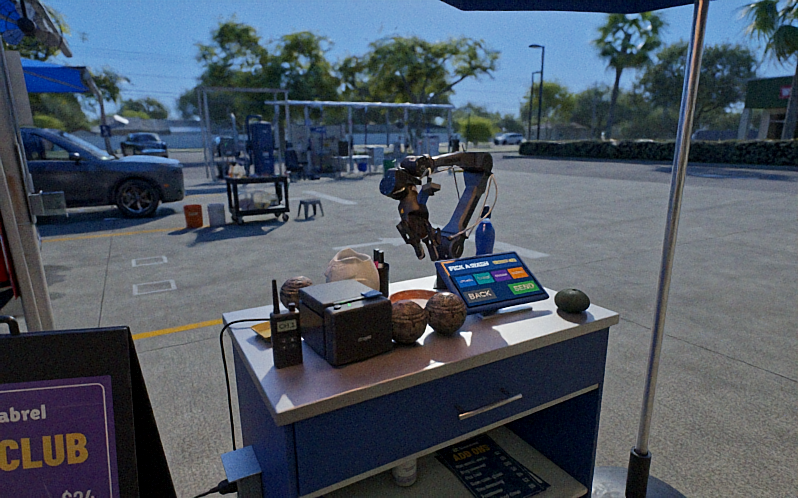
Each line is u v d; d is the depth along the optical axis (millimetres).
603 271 5074
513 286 1244
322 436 858
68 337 1086
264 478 1078
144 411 1232
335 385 875
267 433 969
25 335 1073
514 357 1064
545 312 1223
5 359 1067
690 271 5036
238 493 1119
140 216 8986
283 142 39843
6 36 4025
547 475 1395
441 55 38138
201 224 7908
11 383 1070
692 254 5743
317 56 37989
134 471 1119
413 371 923
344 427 877
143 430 1259
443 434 1007
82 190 8469
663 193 11656
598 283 4667
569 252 5913
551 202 10329
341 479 900
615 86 26596
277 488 952
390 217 8649
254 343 1058
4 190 2471
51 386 1083
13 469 1077
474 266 1269
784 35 18459
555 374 1149
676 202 1487
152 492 1363
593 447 1307
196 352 3261
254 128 17597
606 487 1847
